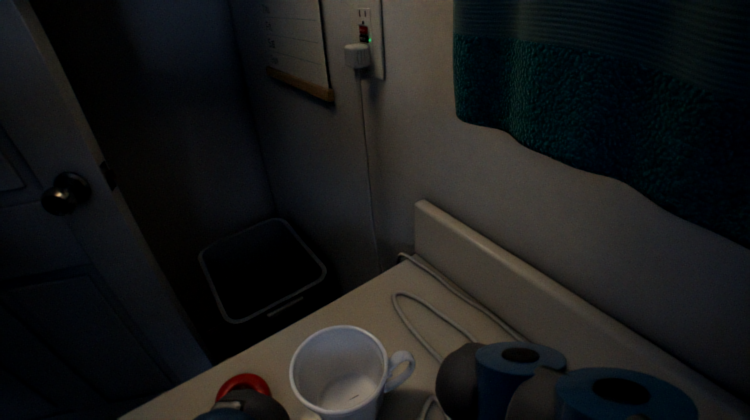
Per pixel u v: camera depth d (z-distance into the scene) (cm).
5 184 52.1
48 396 80.9
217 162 106.5
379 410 31.7
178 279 113.0
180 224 106.4
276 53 70.8
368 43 44.4
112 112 82.1
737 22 10.6
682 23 12.2
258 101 96.0
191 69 90.6
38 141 50.2
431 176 45.2
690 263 22.7
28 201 55.2
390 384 33.2
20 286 62.9
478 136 36.2
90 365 78.5
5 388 74.8
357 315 42.7
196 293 119.6
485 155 36.4
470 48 21.6
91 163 54.7
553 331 34.1
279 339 39.9
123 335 76.4
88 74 75.3
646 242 25.2
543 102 18.1
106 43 75.2
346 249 80.9
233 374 35.9
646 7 12.9
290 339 39.9
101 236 62.0
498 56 20.9
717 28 11.1
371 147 54.7
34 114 48.1
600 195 27.3
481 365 7.3
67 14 68.2
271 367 36.8
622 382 5.6
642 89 14.5
